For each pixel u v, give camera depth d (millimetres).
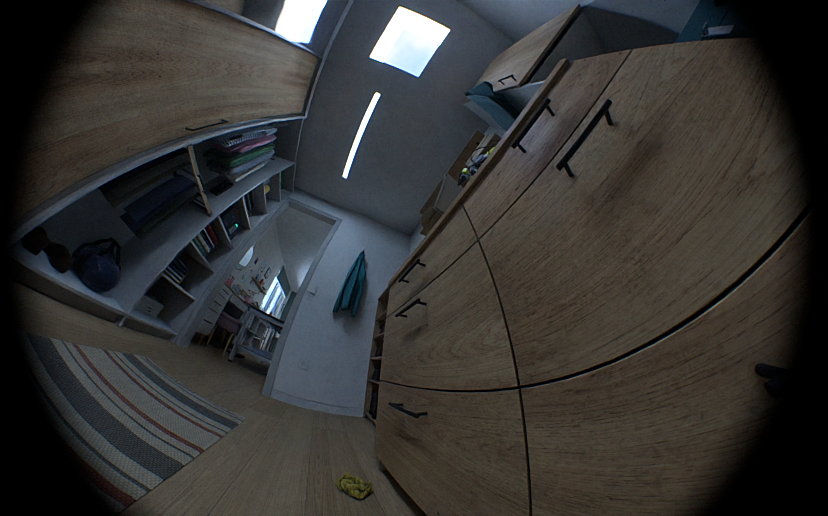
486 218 344
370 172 1895
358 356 1099
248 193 1033
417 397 274
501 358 174
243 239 1086
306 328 1031
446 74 1034
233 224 909
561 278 146
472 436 120
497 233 295
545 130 214
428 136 1564
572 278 131
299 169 1790
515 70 408
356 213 2328
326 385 798
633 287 56
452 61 918
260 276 2308
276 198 1604
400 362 421
